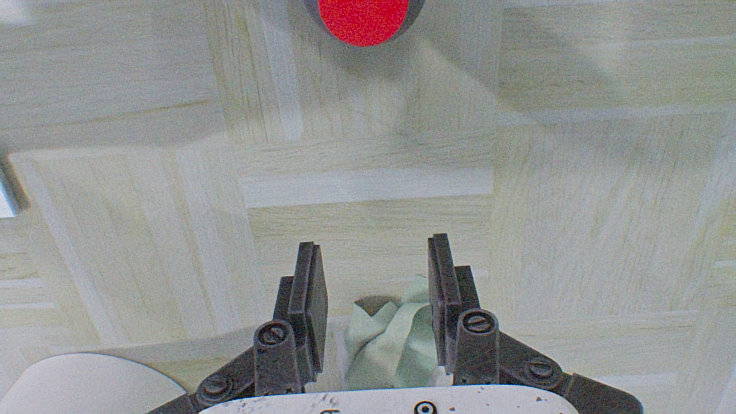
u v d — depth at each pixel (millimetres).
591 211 468
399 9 207
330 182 454
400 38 391
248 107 419
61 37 390
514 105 418
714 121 424
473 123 426
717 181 452
